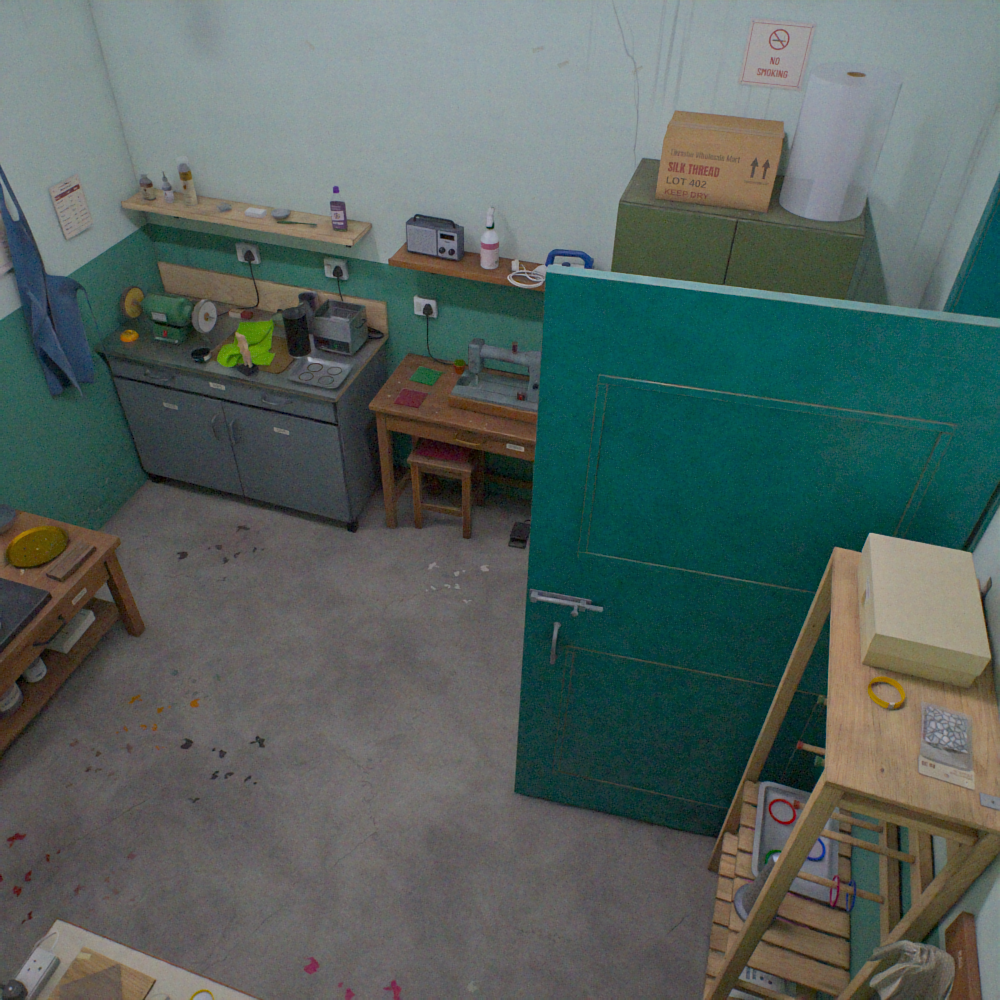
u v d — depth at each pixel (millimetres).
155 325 3795
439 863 2898
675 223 2724
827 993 2063
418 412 3589
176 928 2728
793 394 1768
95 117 3507
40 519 3365
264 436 3828
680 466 1957
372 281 3756
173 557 3964
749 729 2531
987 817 1419
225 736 3256
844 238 2587
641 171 2941
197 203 3684
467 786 3114
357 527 4117
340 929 2733
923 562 1726
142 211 3898
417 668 3508
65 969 1949
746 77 2772
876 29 2582
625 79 2897
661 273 2847
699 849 2947
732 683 2412
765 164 2597
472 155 3241
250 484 4077
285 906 2784
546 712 2717
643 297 1705
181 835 2960
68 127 3385
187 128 3563
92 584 3249
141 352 3747
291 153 3482
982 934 1439
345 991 2597
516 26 2901
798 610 2167
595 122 3019
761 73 2751
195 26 3267
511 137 3149
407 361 3883
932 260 2952
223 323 3943
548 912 2781
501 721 3323
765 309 1661
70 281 3430
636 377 1830
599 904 2803
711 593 2200
